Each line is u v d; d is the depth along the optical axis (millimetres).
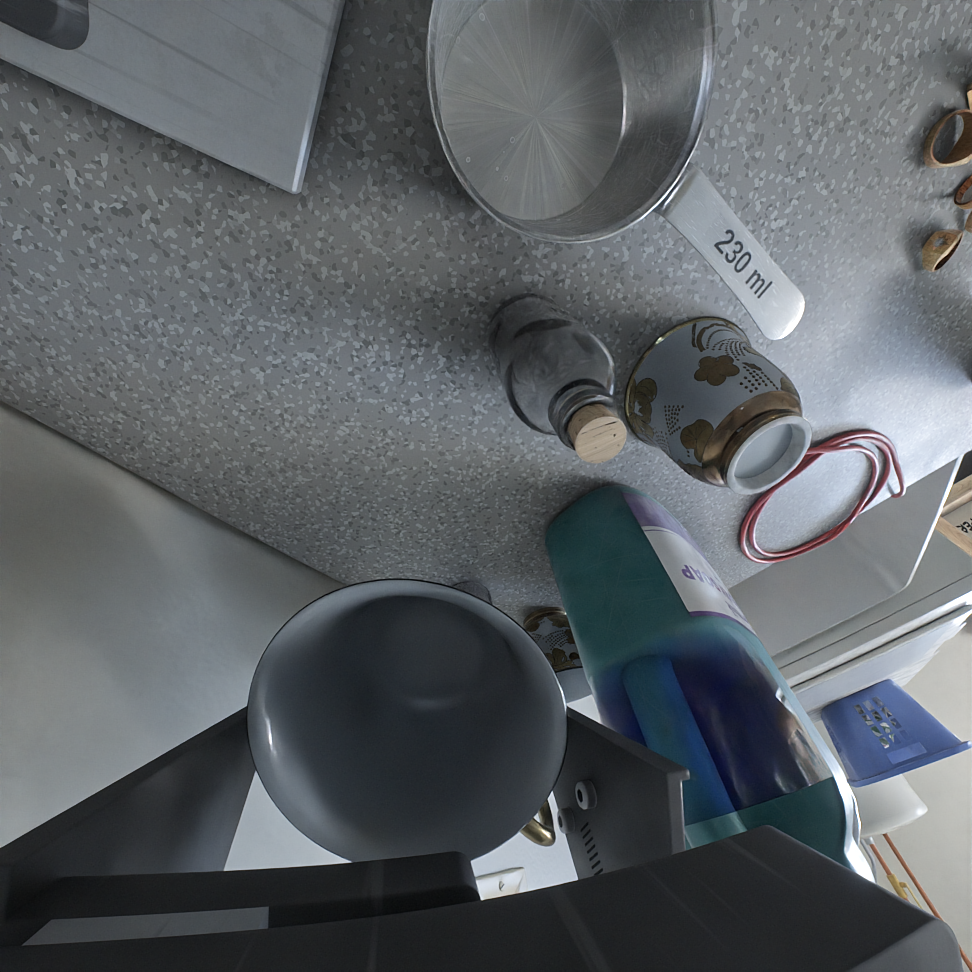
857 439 255
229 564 226
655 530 217
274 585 246
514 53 104
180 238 124
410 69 105
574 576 223
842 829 126
